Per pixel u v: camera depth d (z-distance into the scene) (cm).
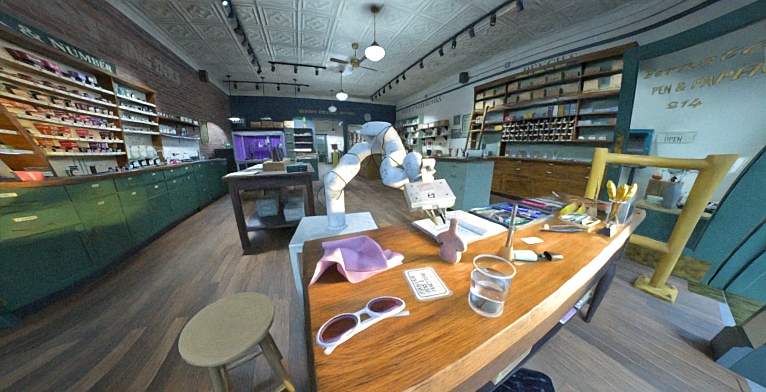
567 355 80.1
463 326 26.6
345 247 46.3
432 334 25.5
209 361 42.9
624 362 70.7
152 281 127.4
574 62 261.8
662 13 179.4
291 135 429.1
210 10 230.0
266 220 211.2
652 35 187.6
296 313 113.3
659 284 107.5
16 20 126.0
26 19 131.8
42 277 92.0
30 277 89.0
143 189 178.4
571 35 270.0
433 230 59.3
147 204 183.0
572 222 61.0
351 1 250.0
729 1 154.7
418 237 56.0
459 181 276.4
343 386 19.0
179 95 332.0
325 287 35.1
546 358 80.7
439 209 50.5
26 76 118.5
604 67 239.0
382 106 864.8
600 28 232.5
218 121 529.6
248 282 139.1
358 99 806.3
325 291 34.1
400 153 75.8
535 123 341.6
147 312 98.6
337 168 85.3
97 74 159.4
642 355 72.2
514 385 70.8
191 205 277.6
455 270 40.1
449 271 39.9
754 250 98.8
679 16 170.6
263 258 173.3
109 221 132.7
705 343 75.7
